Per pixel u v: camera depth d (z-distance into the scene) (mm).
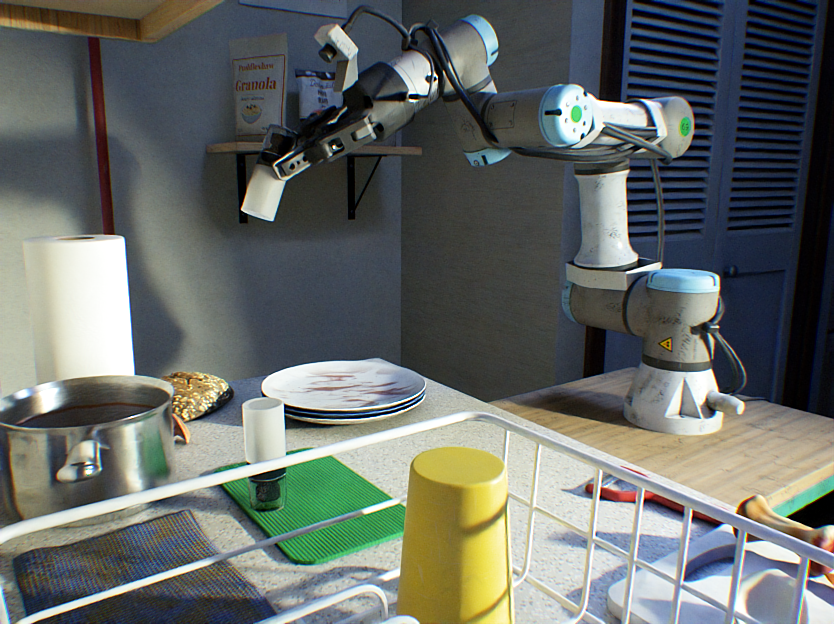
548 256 1576
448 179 1856
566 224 1538
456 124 835
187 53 1659
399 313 2121
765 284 2086
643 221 1757
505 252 1696
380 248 2045
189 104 1680
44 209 1547
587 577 430
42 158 1528
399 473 697
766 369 2171
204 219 1746
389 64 765
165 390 683
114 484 592
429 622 400
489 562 396
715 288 899
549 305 1589
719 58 1788
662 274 912
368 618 469
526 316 1657
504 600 407
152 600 483
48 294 715
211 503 632
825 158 2088
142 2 762
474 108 779
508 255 1688
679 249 1825
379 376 954
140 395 709
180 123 1676
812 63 2026
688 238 1842
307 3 1795
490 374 1793
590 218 979
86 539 568
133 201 1647
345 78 736
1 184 1494
